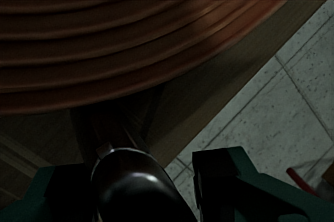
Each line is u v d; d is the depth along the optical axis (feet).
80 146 0.302
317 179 4.929
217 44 0.362
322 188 5.042
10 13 0.278
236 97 3.899
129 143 0.264
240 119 4.029
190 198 4.159
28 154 0.393
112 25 0.311
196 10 0.339
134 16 0.316
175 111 0.446
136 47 0.332
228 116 3.949
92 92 0.331
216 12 0.349
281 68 3.997
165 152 0.462
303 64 4.100
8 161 0.387
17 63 0.293
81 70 0.320
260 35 0.455
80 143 0.303
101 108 0.330
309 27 3.944
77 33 0.302
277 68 3.975
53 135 0.396
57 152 0.405
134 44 0.325
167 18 0.333
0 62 0.288
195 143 3.905
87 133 0.295
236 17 0.353
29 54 0.299
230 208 0.285
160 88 0.427
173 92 0.435
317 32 4.013
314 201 0.231
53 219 0.272
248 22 0.366
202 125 0.470
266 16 0.365
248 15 0.364
